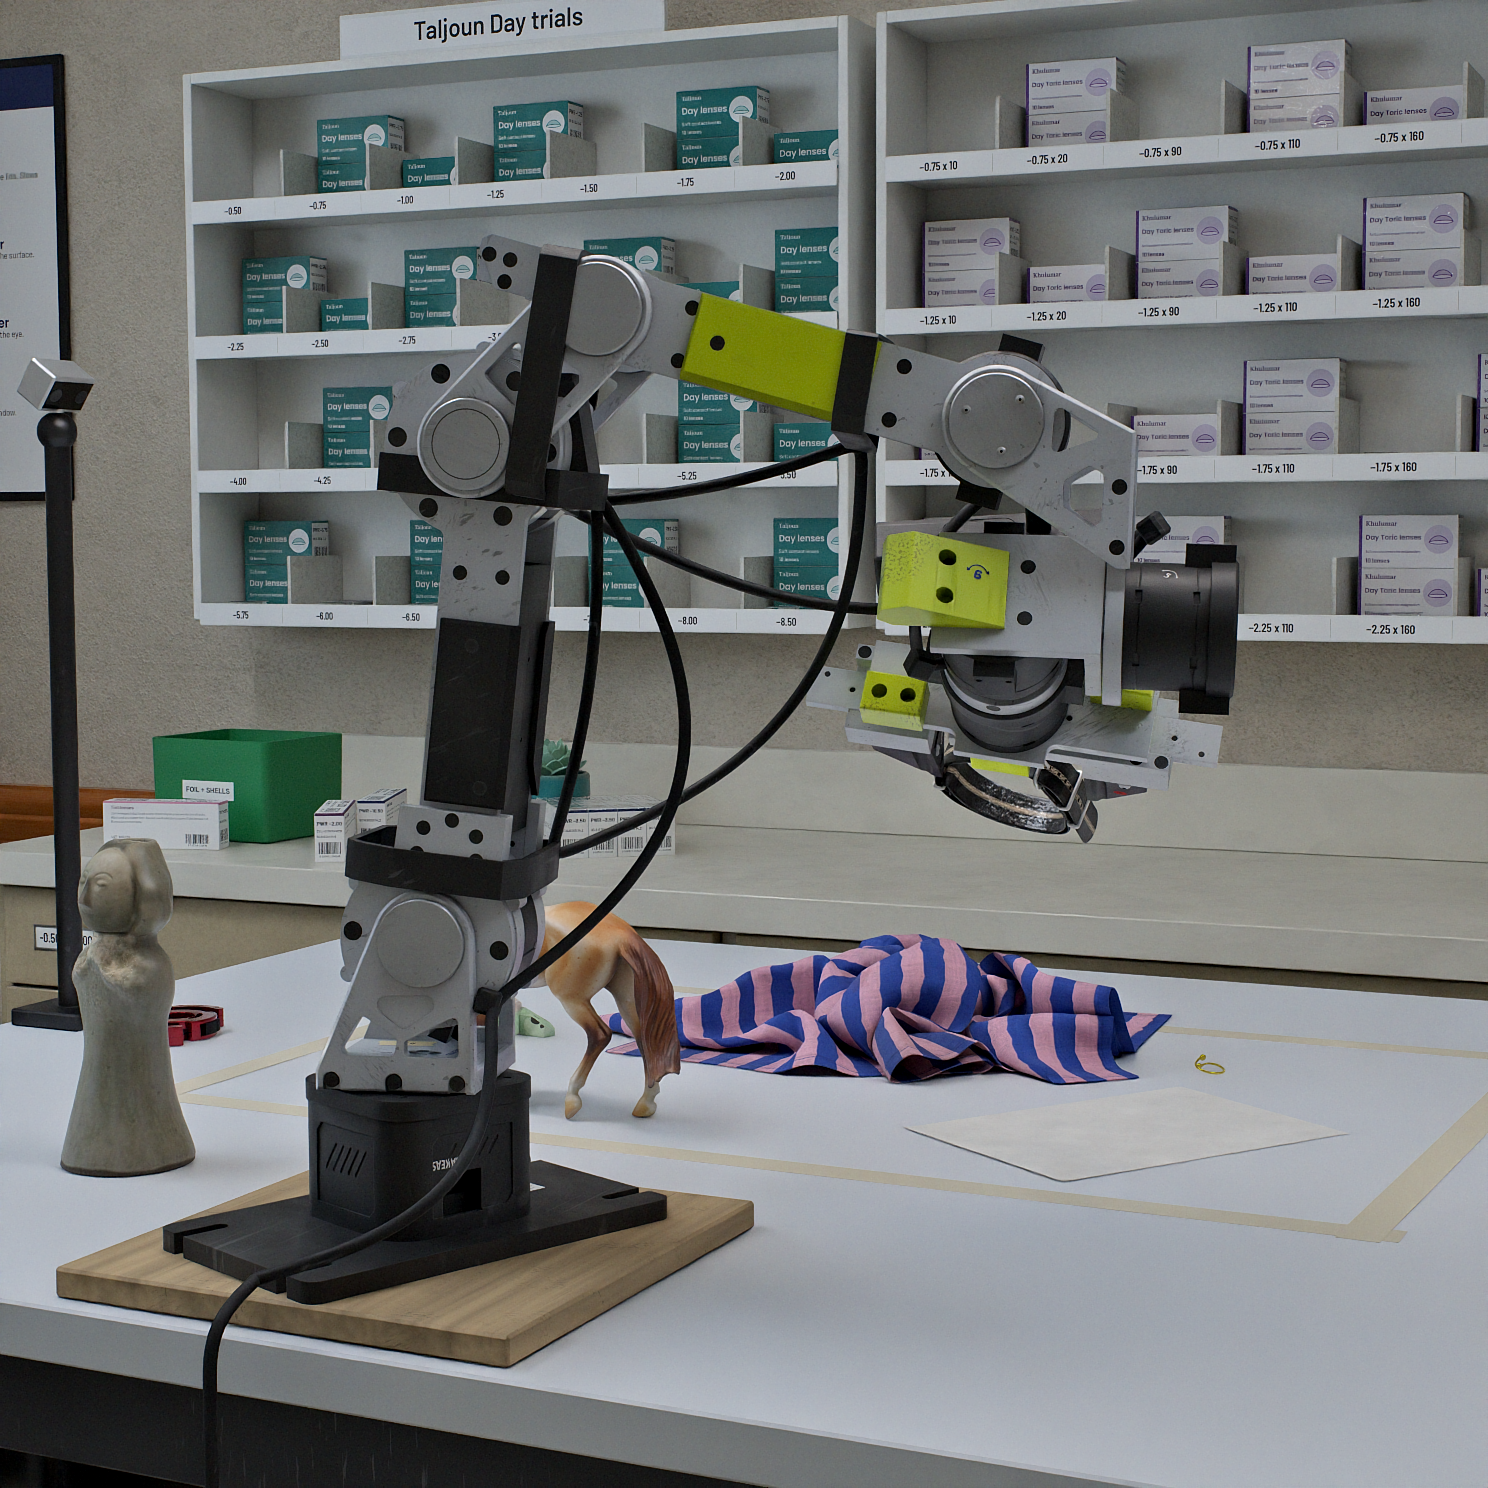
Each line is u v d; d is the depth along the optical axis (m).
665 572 2.847
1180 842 2.695
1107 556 1.113
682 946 2.159
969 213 2.742
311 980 2.002
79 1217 1.314
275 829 2.768
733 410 2.818
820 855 2.650
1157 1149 1.447
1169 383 2.669
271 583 3.078
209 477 3.009
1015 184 2.711
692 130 2.812
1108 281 2.574
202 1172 1.405
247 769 2.760
